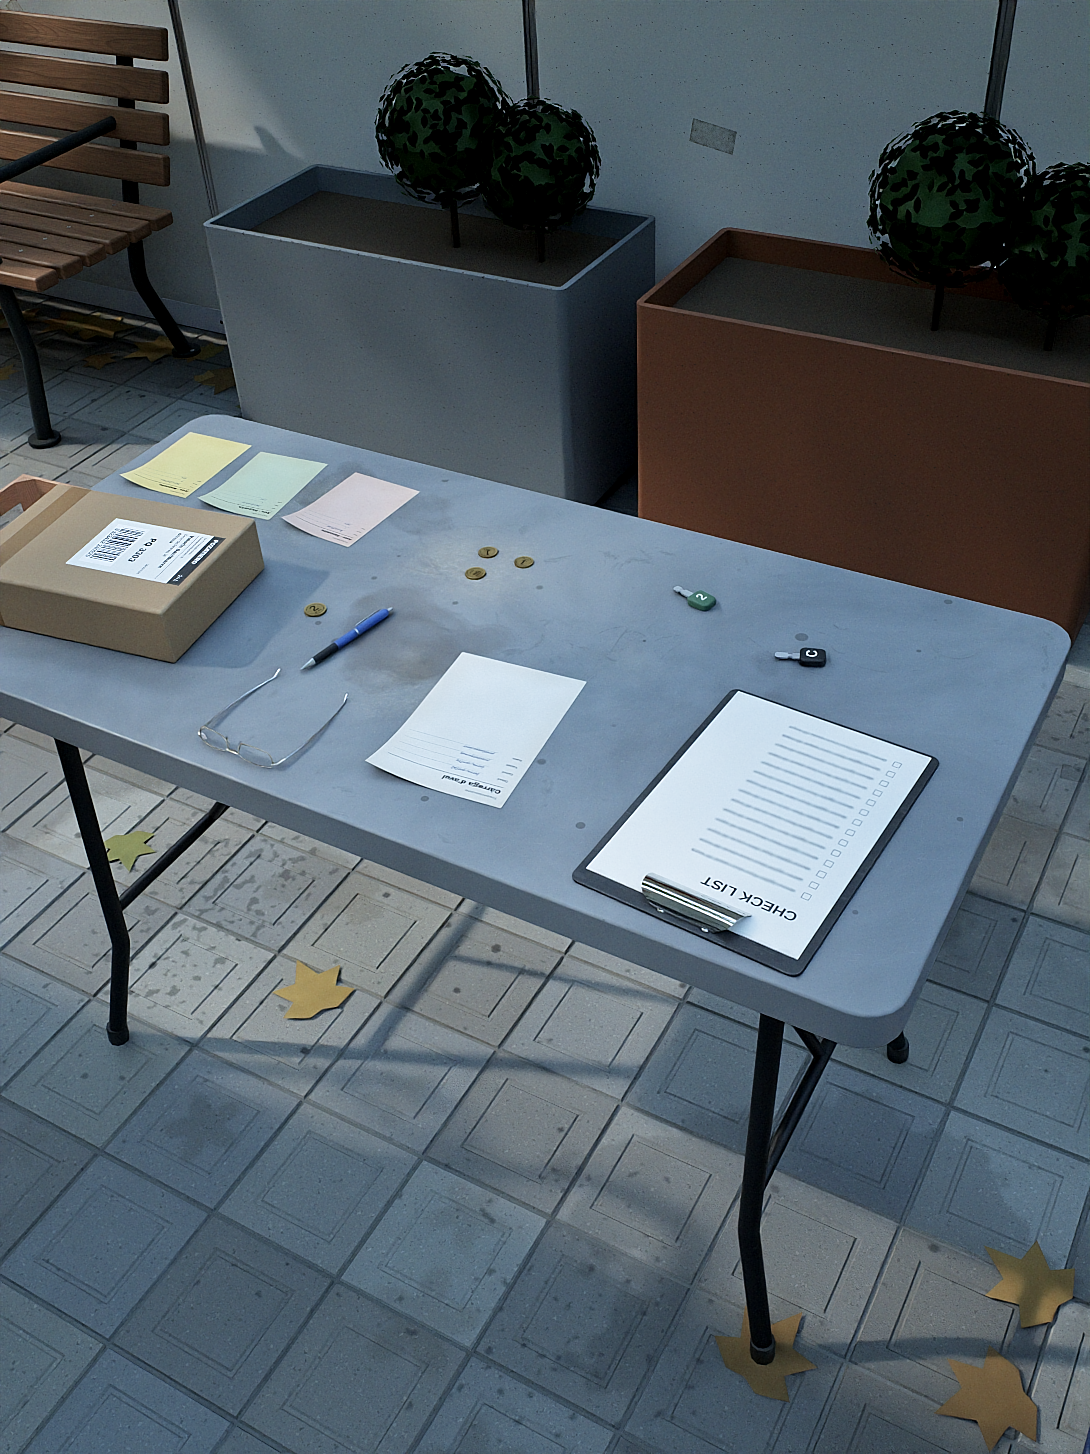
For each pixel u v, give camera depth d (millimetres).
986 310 2710
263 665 1562
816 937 1222
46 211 3522
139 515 1683
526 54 3064
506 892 1302
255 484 1864
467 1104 1993
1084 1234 1800
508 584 1660
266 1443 1653
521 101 3125
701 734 1432
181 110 3606
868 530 2711
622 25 2914
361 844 1374
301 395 3248
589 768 1407
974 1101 1957
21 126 3914
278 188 3266
